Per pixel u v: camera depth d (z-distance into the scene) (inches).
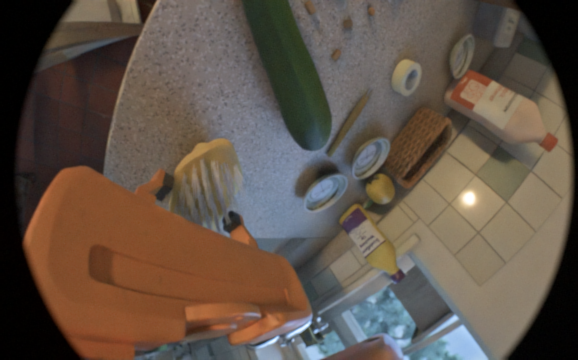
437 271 14.64
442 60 10.57
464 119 15.25
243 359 29.02
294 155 10.37
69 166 27.64
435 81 11.84
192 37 4.70
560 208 7.71
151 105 5.39
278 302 5.09
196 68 5.41
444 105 15.03
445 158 16.45
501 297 9.70
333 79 8.18
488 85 10.49
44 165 23.53
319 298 22.88
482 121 11.35
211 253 4.23
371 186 15.43
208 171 5.67
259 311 3.69
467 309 11.47
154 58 4.52
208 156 5.33
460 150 15.43
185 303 2.73
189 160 5.16
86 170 2.44
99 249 2.05
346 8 6.00
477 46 11.35
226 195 6.71
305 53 5.37
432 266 15.13
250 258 5.44
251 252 5.70
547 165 8.97
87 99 23.53
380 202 15.49
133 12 17.13
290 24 4.60
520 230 9.98
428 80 11.36
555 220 7.88
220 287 3.81
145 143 6.08
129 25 14.85
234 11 4.71
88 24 7.33
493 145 13.04
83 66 19.93
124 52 22.95
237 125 7.63
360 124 11.17
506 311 8.93
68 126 23.62
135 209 3.08
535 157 9.89
